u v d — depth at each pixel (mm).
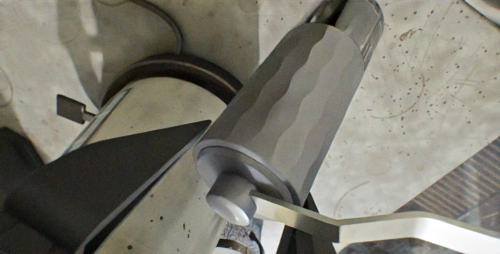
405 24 247
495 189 1327
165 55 289
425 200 1421
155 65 284
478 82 261
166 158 99
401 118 291
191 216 191
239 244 357
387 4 242
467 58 252
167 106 239
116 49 305
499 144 1215
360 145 314
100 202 74
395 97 281
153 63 281
